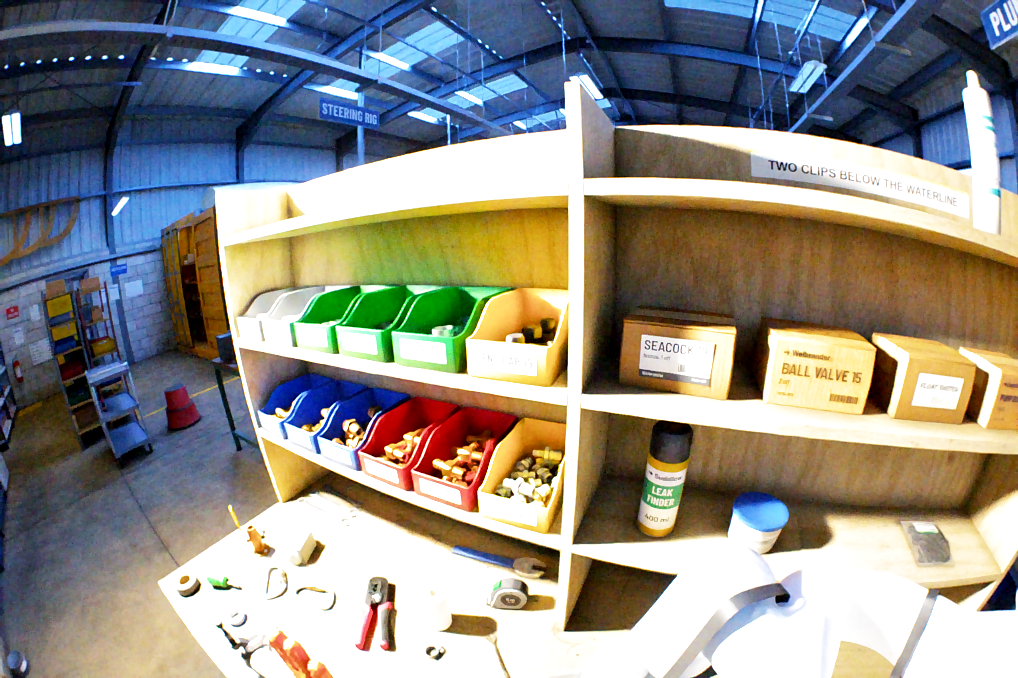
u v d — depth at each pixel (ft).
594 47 20.257
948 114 9.358
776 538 1.579
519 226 2.225
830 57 13.691
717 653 0.623
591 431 1.887
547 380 1.667
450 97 30.429
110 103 11.526
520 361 1.689
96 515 5.525
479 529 3.127
